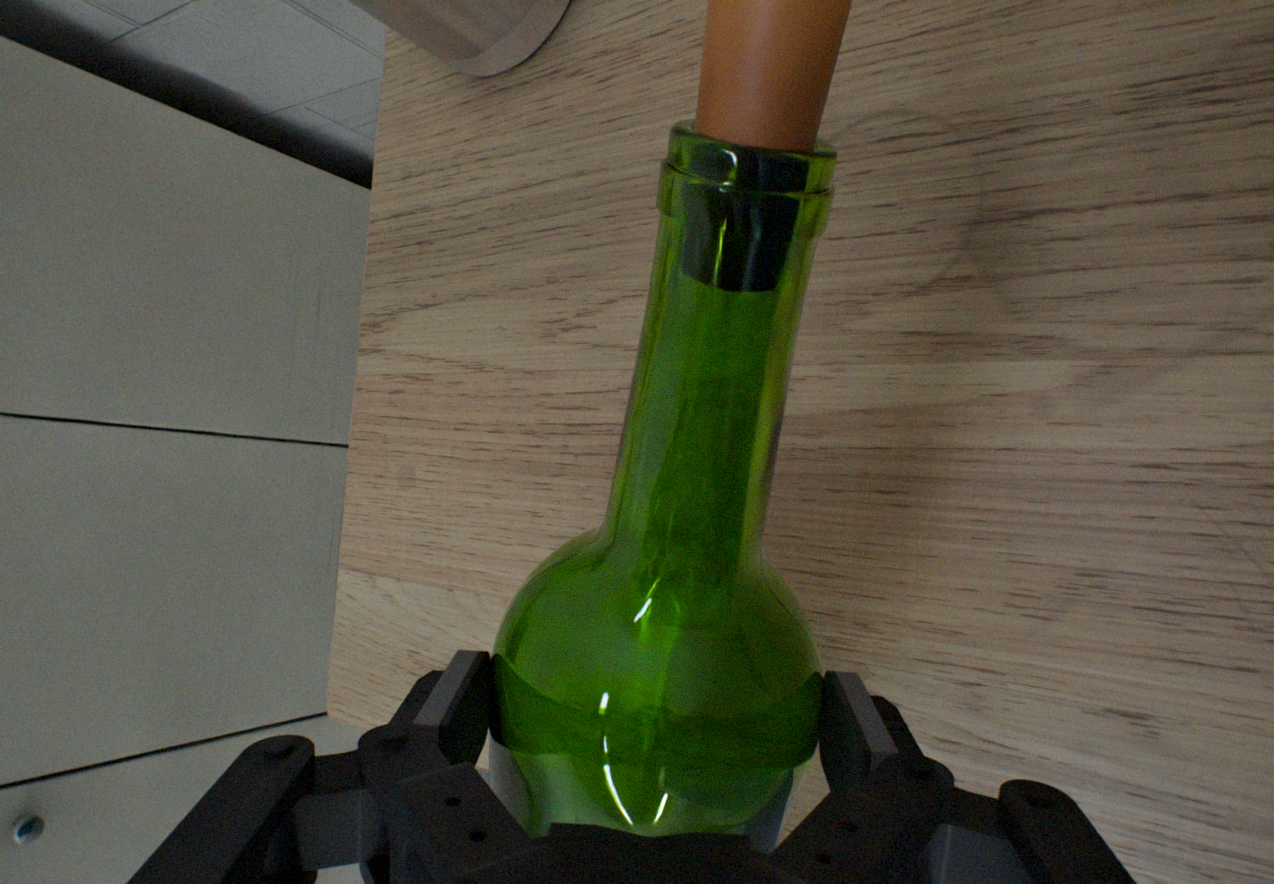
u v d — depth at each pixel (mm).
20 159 857
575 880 101
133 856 970
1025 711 268
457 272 430
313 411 1158
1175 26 261
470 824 115
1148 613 252
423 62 459
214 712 1049
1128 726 252
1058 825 129
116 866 955
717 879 115
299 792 135
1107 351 264
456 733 161
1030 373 276
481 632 400
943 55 301
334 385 1186
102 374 928
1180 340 253
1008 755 270
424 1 363
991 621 276
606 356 373
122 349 945
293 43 935
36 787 884
